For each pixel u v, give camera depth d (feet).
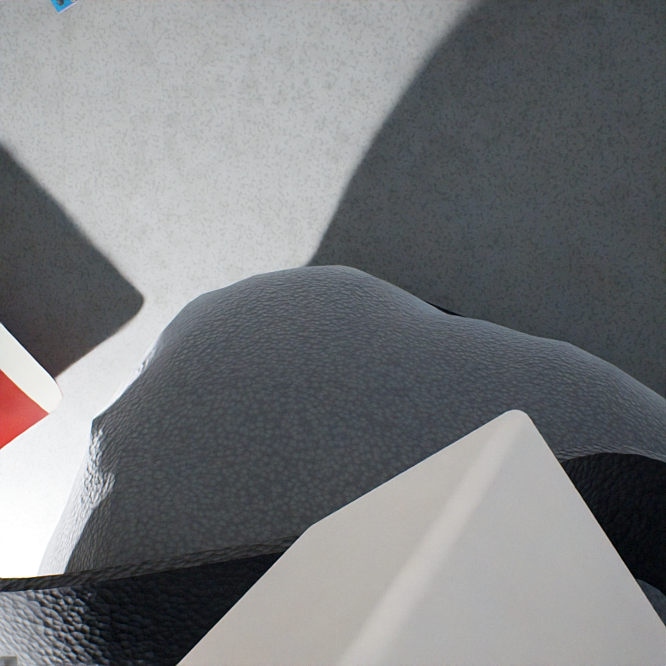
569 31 0.933
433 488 0.175
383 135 1.017
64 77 1.084
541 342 0.952
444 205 1.027
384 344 0.873
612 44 0.927
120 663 0.667
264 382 0.825
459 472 0.175
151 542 0.746
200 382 0.835
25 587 0.651
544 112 0.967
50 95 1.096
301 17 0.993
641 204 0.975
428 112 0.996
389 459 0.796
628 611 0.191
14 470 1.312
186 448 0.803
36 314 1.210
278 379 0.827
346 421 0.804
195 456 0.796
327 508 0.772
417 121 1.002
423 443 0.811
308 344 0.860
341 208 1.058
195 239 1.116
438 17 0.959
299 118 1.033
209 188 1.088
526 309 1.046
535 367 0.899
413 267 1.061
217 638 0.166
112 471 0.799
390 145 1.019
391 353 0.868
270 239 1.092
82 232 1.150
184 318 0.941
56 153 1.121
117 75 1.067
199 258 1.123
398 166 1.025
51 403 1.181
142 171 1.102
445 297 1.065
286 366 0.839
